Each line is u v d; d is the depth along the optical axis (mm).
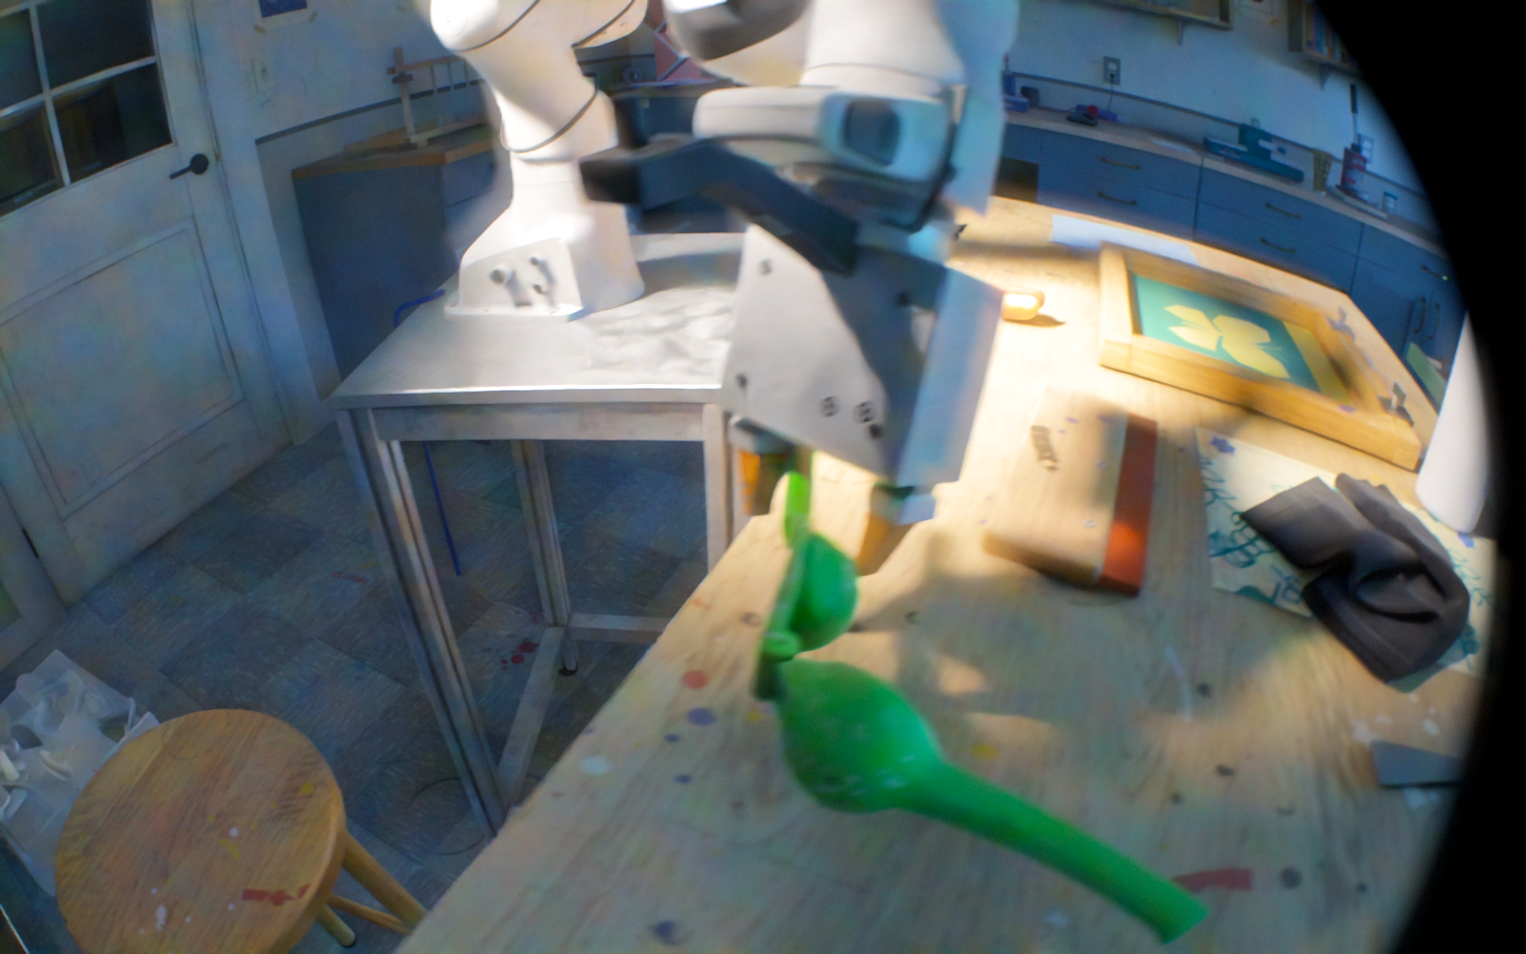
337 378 2564
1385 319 1586
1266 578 385
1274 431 526
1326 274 1679
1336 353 632
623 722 375
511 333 779
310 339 2416
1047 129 2062
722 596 440
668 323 759
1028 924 258
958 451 303
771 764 345
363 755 1428
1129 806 290
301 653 1673
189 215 1889
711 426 663
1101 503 439
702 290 830
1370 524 400
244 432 2297
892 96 233
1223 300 779
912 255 278
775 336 325
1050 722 338
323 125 2164
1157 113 2214
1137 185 1993
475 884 309
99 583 1955
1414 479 443
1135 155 1937
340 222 2126
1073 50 2276
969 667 375
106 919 524
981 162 257
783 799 329
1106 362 626
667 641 416
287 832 606
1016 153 2194
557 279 784
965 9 228
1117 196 2060
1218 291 788
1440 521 386
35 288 1552
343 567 1916
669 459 2165
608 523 1953
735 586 446
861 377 292
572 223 754
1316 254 1672
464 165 1881
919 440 282
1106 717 333
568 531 1943
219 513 2199
